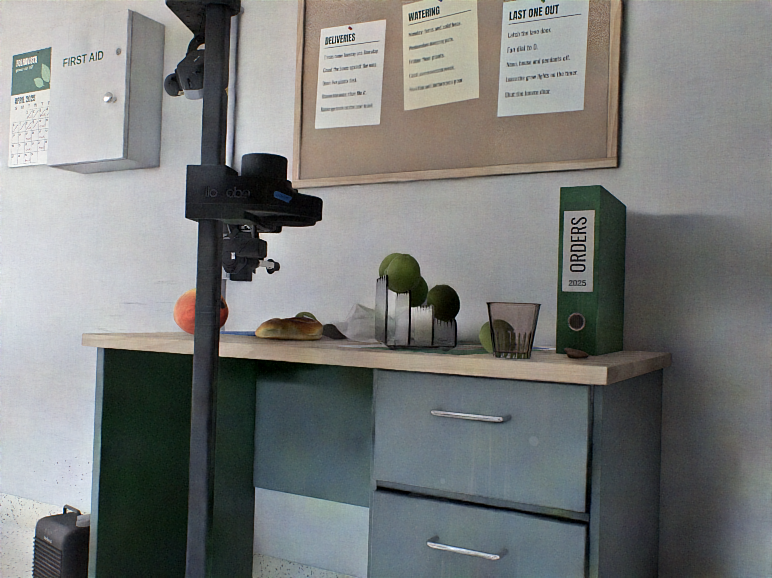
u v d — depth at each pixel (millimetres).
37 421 2665
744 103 1569
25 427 2697
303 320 1668
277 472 2085
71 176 2619
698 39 1618
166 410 1836
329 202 2078
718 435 1572
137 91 2321
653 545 1541
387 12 1992
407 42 1958
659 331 1637
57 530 1947
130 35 2295
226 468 2030
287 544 2110
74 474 2559
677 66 1637
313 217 1398
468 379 1227
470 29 1870
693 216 1611
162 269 2386
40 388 2663
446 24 1903
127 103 2290
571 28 1743
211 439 1351
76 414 2565
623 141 1689
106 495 1683
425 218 1929
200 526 1341
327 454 2005
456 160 1878
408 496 1277
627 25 1693
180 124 2368
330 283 2067
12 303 2758
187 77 1456
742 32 1575
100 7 2573
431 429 1257
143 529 1779
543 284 1769
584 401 1133
